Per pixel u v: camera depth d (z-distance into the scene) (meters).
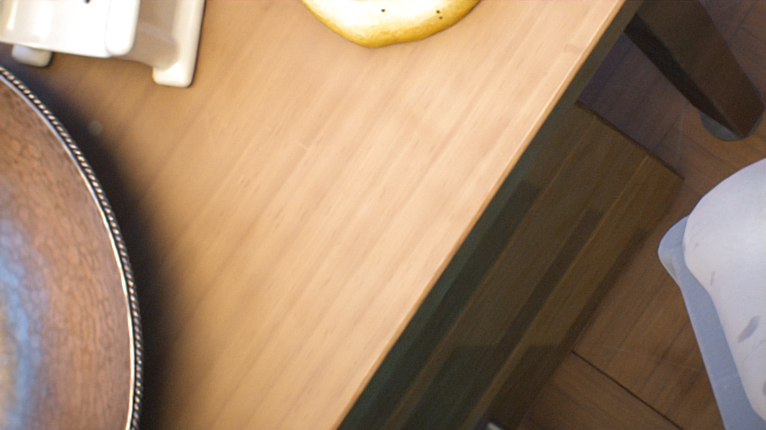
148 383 0.614
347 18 0.601
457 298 0.864
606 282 1.211
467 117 0.604
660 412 1.295
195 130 0.621
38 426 0.614
